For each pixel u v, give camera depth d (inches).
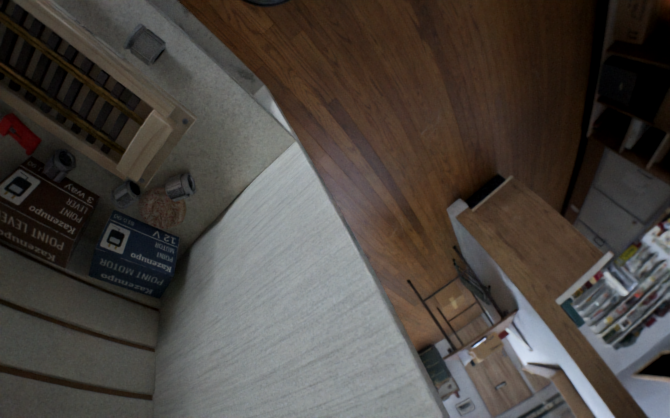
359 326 6.08
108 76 7.53
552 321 33.73
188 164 12.21
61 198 9.07
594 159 58.54
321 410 5.41
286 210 10.60
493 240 48.96
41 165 8.71
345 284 7.00
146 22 7.26
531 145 54.55
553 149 59.39
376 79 33.74
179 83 9.47
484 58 34.65
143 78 8.39
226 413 7.09
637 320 95.13
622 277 76.77
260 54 27.41
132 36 6.66
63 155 8.93
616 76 34.23
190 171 12.51
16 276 7.66
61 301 9.21
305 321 7.20
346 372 5.61
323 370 6.01
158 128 9.33
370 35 28.99
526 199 49.32
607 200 61.22
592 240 80.97
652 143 39.02
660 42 24.34
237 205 13.96
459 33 30.82
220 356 8.73
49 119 7.31
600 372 24.21
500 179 56.30
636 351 89.55
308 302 7.49
